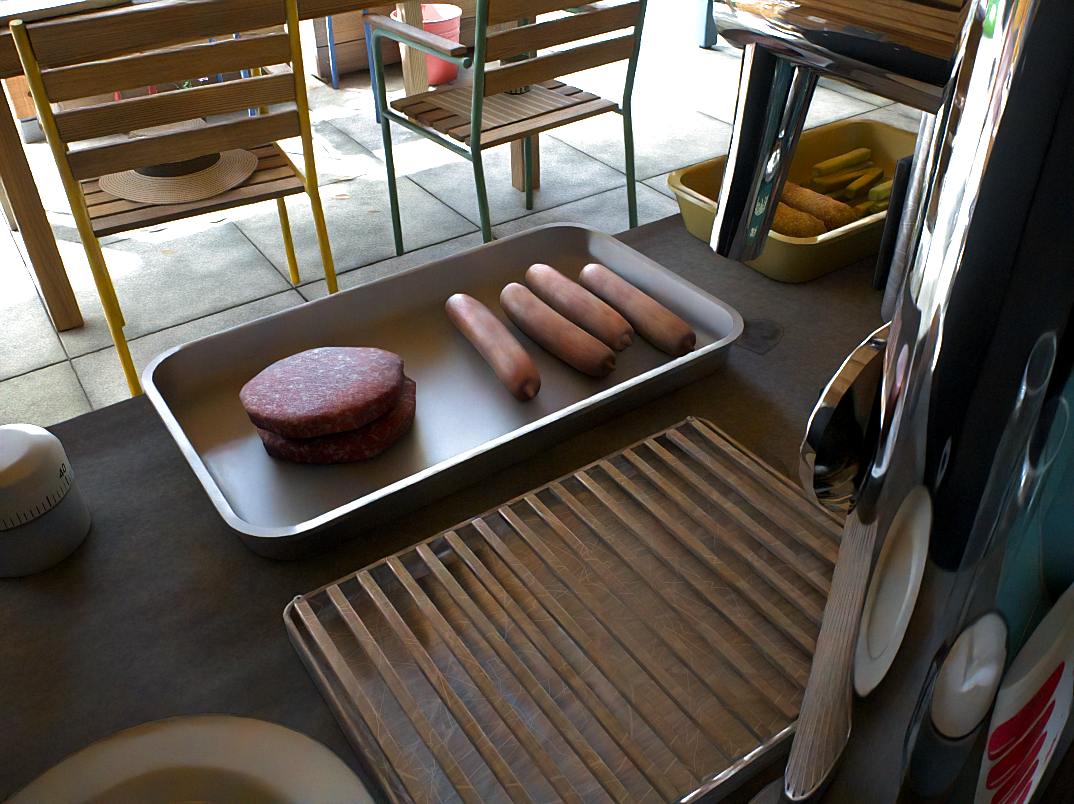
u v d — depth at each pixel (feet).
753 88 0.789
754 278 2.363
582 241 2.406
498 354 1.972
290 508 1.711
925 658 0.733
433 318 2.229
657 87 12.719
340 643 1.455
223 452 1.845
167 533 1.677
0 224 9.795
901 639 0.744
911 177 1.902
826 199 2.457
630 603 1.432
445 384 2.012
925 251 0.620
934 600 0.701
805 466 0.802
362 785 1.226
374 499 1.592
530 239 2.382
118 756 1.268
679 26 15.118
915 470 0.672
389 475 1.779
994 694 0.721
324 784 1.231
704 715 1.269
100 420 1.952
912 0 0.646
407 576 1.487
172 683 1.415
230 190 6.741
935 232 0.603
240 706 1.380
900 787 0.824
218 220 9.710
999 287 0.562
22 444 1.564
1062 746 0.787
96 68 5.494
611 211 9.642
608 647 1.437
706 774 1.199
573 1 6.890
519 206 9.790
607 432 1.881
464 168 10.631
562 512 1.679
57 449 1.587
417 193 10.116
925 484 0.667
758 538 1.544
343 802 1.209
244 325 2.052
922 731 0.774
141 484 1.786
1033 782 0.804
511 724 1.266
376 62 7.885
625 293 2.144
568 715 1.342
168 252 9.149
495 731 1.323
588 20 7.095
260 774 1.246
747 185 0.847
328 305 2.135
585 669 1.405
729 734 1.310
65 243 9.388
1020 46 0.501
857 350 0.770
